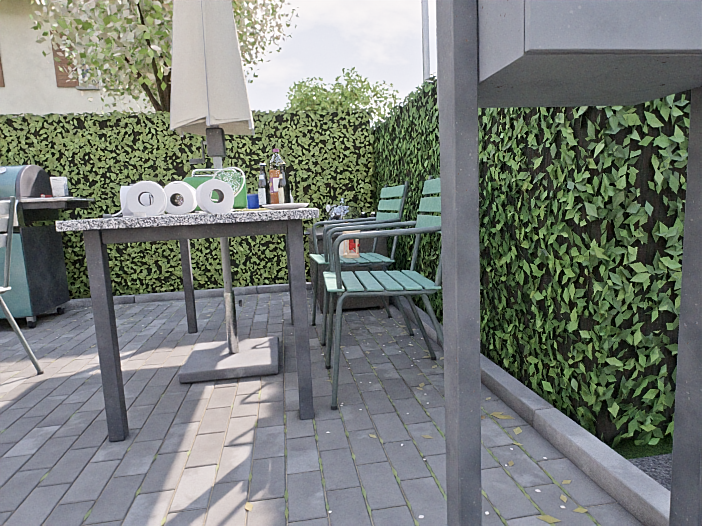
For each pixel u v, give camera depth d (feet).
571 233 4.522
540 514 3.550
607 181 4.038
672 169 4.146
